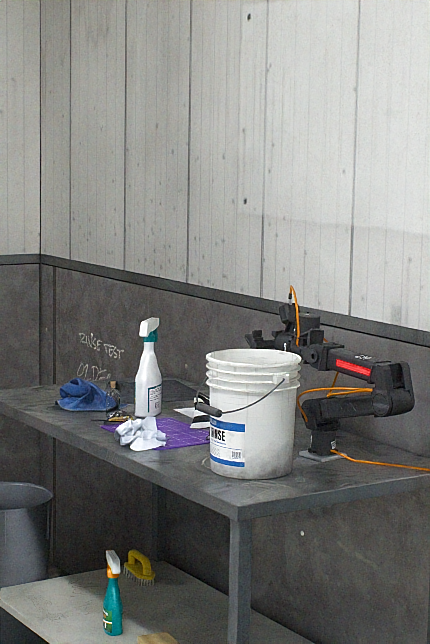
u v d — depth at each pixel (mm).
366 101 3405
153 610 3920
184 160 4167
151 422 3423
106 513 4763
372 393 3046
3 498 4482
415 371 3312
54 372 5047
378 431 3448
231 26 3900
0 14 4873
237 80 3891
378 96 3365
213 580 4179
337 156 3520
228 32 3915
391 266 3364
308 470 3130
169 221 4267
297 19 3629
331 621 3672
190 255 4172
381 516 3460
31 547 4226
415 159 3263
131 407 3799
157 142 4299
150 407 3661
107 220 4618
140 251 4437
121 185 4518
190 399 3918
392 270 3361
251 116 3843
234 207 3947
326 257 3587
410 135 3272
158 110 4281
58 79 4867
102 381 4179
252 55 3819
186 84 4129
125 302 4546
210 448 3109
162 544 4363
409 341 3321
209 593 4071
